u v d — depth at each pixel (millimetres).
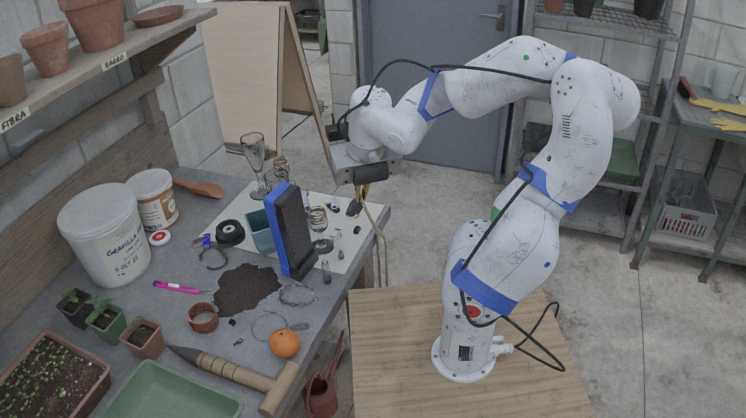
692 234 2095
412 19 2581
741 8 1799
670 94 1807
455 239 730
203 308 990
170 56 1390
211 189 1368
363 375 876
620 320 2009
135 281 1072
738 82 2003
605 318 2026
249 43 2307
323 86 4262
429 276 2299
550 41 2295
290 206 958
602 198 2588
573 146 549
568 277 2249
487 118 2783
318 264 1105
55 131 957
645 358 1828
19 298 973
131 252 1039
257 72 2347
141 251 1075
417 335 949
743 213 2249
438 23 2544
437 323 971
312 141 3423
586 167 556
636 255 2218
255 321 974
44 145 933
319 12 5416
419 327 965
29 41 716
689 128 1764
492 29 2458
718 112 1824
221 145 1761
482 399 822
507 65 631
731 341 1834
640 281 2193
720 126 1686
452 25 2524
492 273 603
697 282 2154
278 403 794
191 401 811
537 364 875
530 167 621
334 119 3061
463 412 803
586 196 2608
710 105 1836
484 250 603
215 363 850
